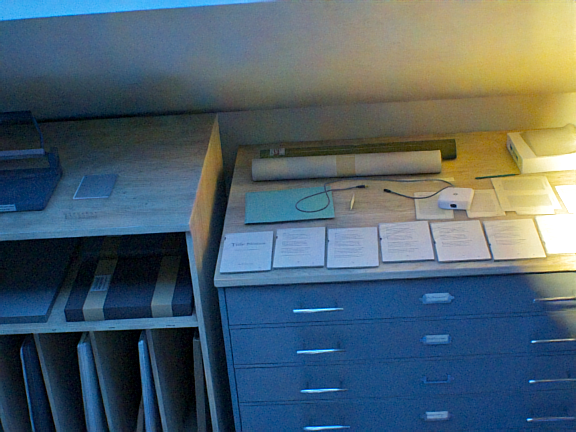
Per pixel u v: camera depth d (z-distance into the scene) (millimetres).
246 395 3027
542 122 3560
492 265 2768
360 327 2893
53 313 3030
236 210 3179
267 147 3588
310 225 3053
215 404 3079
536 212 3009
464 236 2900
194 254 2823
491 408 3012
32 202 2891
